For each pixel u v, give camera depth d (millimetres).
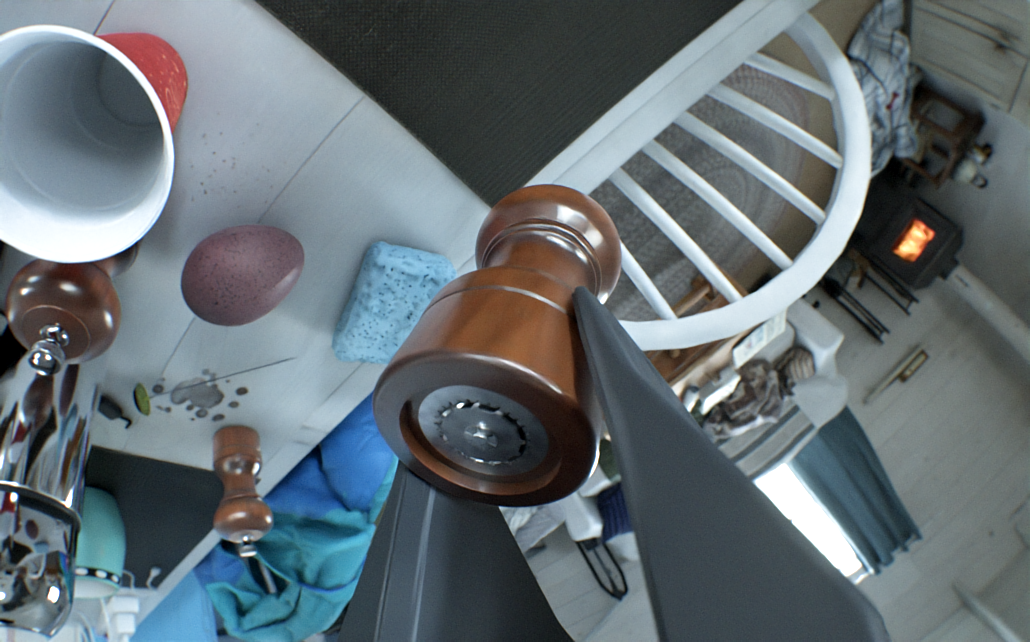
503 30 210
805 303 2226
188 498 393
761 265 2330
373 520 463
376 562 83
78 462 141
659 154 394
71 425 143
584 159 308
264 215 233
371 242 284
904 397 2382
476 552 97
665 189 1468
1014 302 1847
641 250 1675
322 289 293
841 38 1212
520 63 230
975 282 1876
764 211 1882
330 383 368
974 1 801
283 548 500
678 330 348
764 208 1862
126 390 265
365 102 213
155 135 155
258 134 198
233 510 291
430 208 285
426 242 305
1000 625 1199
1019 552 1487
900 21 1174
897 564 2028
